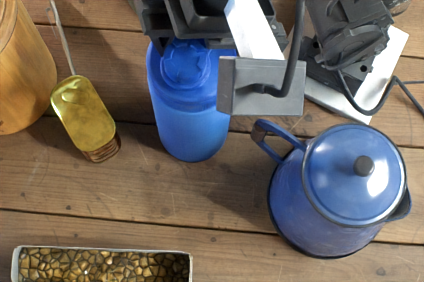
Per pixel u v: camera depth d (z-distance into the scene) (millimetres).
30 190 888
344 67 812
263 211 891
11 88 783
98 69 936
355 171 687
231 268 870
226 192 896
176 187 896
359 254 880
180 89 647
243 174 903
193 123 717
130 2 942
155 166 902
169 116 714
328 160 715
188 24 586
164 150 908
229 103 520
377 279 872
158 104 703
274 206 847
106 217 883
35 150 903
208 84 653
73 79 846
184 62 631
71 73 933
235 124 921
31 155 901
